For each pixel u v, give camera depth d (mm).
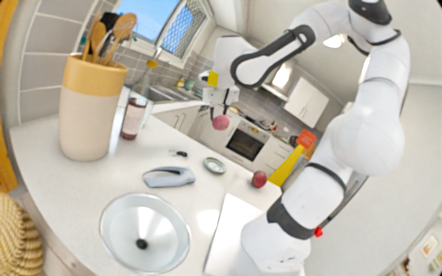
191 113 1563
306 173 244
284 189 2478
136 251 148
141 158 392
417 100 384
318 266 771
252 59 312
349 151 152
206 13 1450
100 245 140
